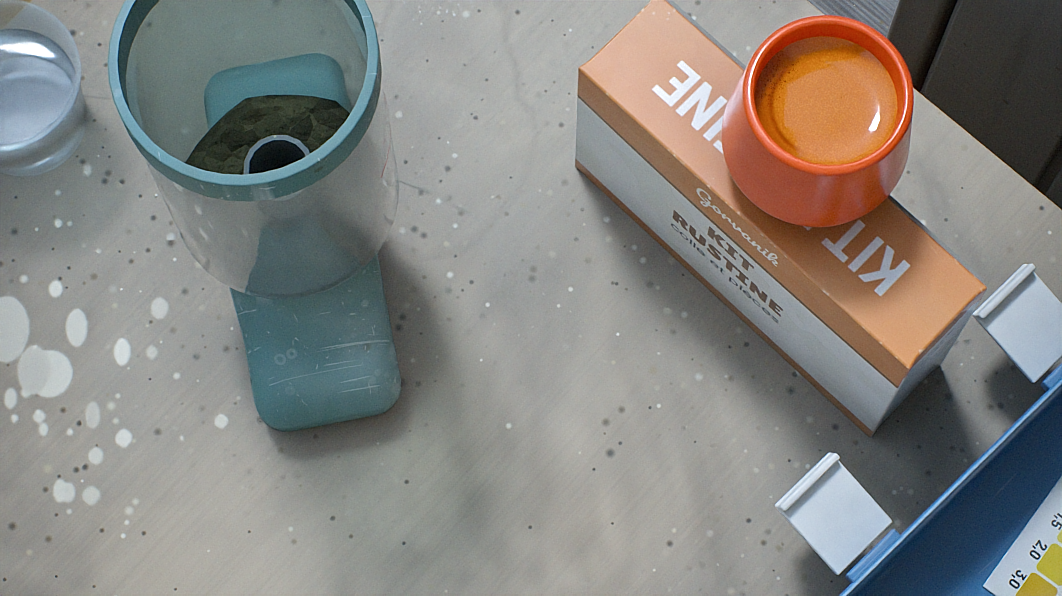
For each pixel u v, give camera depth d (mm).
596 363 986
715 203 898
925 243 885
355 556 964
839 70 852
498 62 1022
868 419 958
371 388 956
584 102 930
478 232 1001
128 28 805
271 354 946
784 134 845
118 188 1007
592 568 963
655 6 910
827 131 846
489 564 964
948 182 1007
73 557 964
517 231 1002
